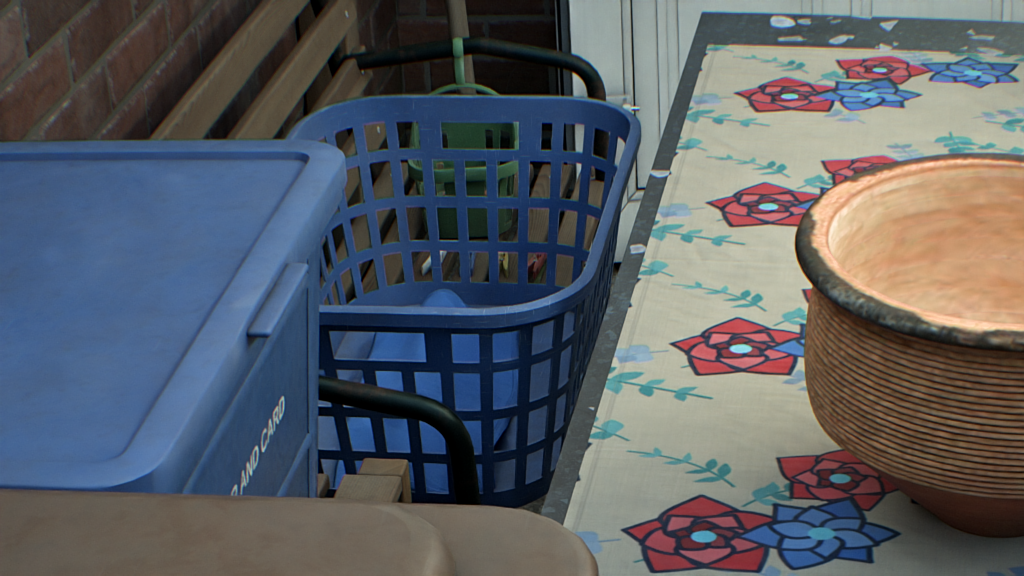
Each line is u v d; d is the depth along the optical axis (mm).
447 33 3951
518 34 3933
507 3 3905
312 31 2930
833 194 1640
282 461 1884
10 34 2240
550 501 1720
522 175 2720
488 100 2686
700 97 2428
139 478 1445
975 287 1748
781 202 2179
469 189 2929
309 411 1957
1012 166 1684
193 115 2482
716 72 2493
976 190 1695
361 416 2303
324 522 1179
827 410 1586
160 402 1525
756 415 1819
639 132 2573
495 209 2743
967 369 1481
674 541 1663
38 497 1214
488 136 4054
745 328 1951
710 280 2035
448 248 2774
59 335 1635
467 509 1257
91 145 1940
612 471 1753
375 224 2757
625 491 1727
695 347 1924
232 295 1663
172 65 2757
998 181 1691
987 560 1625
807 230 1590
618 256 3840
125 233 1786
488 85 3995
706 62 2522
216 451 1665
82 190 1869
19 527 1188
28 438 1503
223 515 1189
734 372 1883
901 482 1567
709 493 1719
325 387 2215
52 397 1552
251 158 1905
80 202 1847
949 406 1497
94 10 2474
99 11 2490
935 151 2278
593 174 3153
